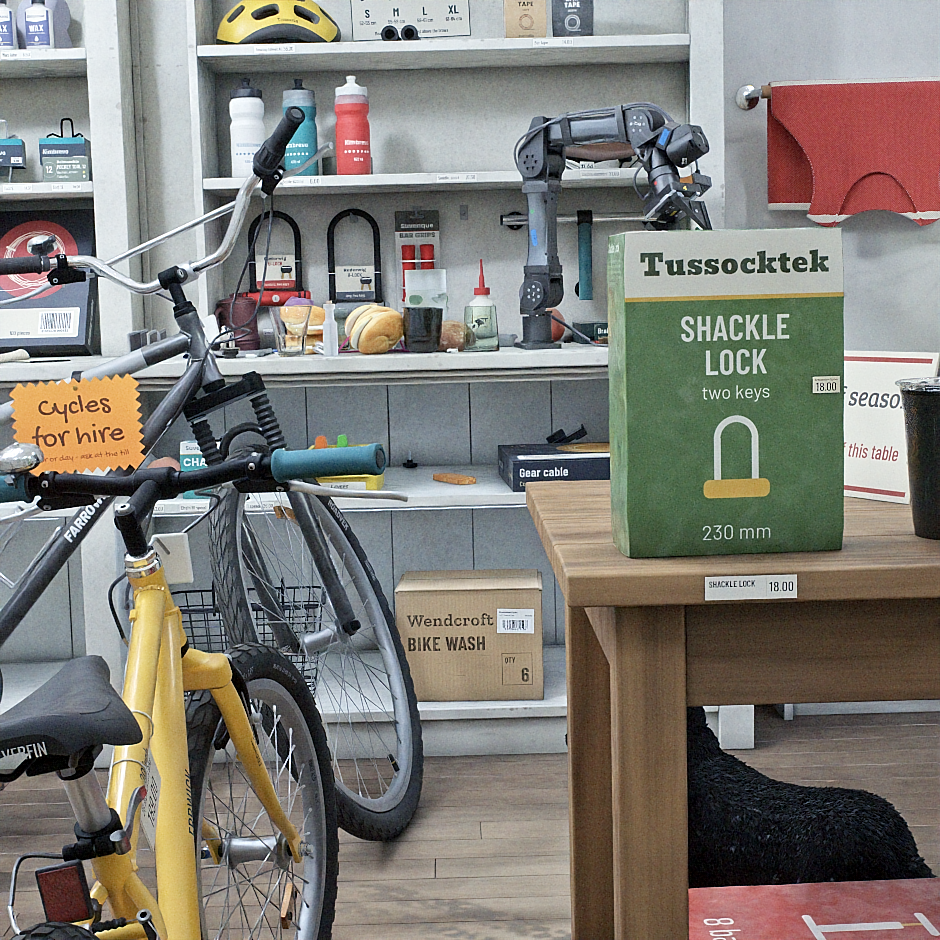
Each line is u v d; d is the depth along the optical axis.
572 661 1.735
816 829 1.959
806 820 1.978
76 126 3.596
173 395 2.728
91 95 3.322
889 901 1.584
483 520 3.710
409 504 3.145
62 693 1.302
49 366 3.069
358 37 3.583
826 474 1.273
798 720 3.409
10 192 3.345
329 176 3.352
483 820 2.818
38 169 3.605
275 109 3.599
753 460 1.267
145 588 1.714
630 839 1.256
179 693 1.687
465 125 3.609
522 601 3.220
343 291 3.611
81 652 3.729
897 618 1.250
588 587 1.204
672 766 1.250
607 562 1.254
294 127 2.653
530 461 3.161
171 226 3.624
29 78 3.583
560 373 3.121
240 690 1.838
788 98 3.498
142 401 3.588
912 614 1.250
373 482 3.162
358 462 1.671
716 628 1.249
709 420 1.260
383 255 3.638
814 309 1.258
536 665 3.234
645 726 1.246
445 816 2.845
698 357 1.254
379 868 2.595
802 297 1.256
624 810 1.253
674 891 1.261
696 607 1.247
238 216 2.788
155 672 1.605
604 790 1.751
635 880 1.260
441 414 3.682
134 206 3.558
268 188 2.785
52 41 3.343
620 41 3.331
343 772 3.122
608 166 3.624
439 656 3.240
